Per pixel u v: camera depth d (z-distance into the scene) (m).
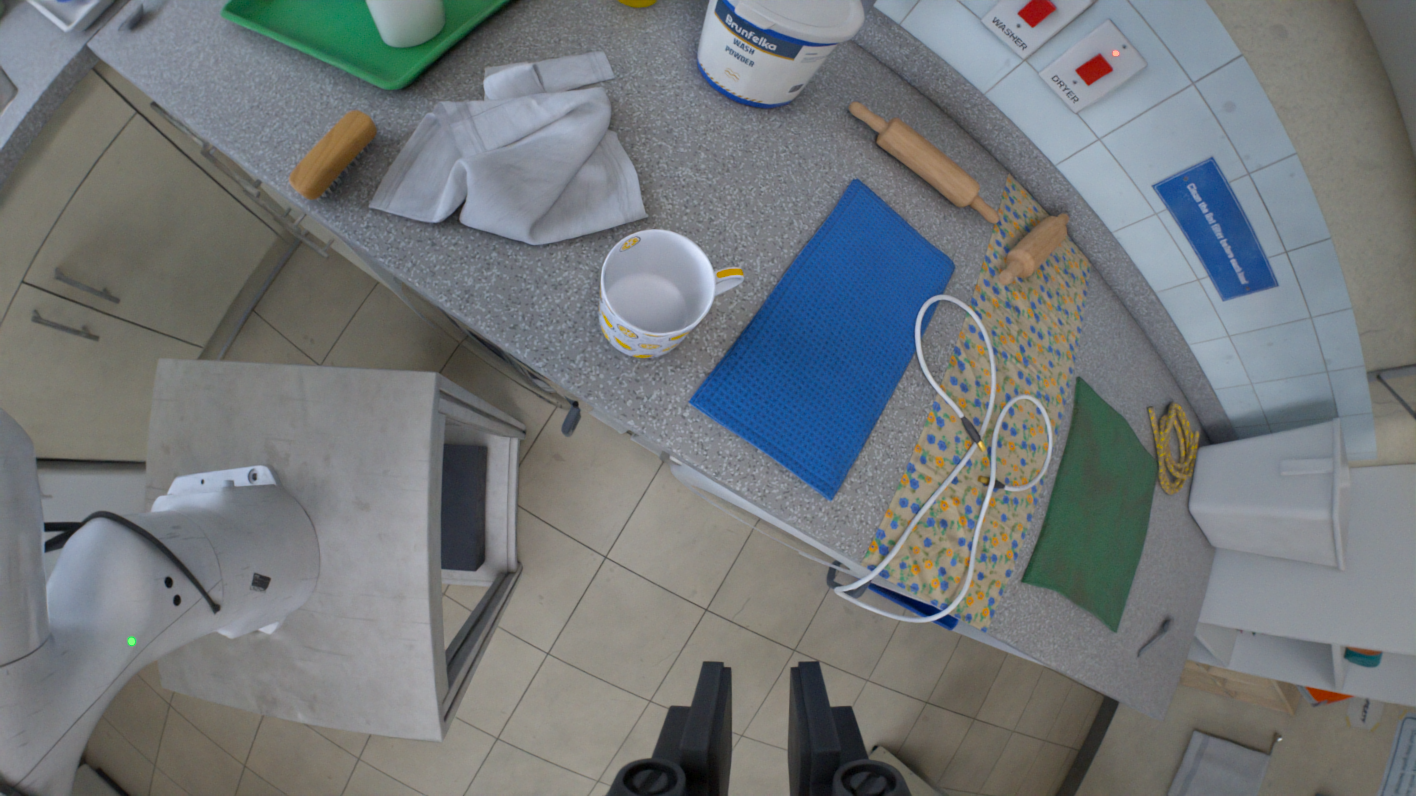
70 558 0.133
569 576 1.192
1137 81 0.351
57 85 0.209
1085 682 0.511
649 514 1.271
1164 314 0.576
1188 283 0.513
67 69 0.211
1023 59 0.417
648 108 0.426
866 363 0.448
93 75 0.267
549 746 1.102
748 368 0.413
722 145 0.442
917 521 0.440
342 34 0.341
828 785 0.066
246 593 0.269
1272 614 0.503
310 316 1.068
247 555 0.279
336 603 0.377
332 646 0.368
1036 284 0.550
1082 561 0.516
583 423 1.254
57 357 0.412
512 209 0.351
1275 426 0.556
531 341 0.371
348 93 0.343
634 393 0.389
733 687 1.267
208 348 0.906
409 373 0.430
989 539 0.473
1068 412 0.539
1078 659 0.507
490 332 0.363
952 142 0.543
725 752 0.085
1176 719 1.326
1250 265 0.408
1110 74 0.361
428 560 0.414
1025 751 1.557
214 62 0.293
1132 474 0.572
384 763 0.956
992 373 0.497
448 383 0.482
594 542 1.222
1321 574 0.439
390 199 0.346
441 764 1.006
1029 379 0.520
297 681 0.348
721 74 0.422
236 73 0.303
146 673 0.738
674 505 1.293
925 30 0.465
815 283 0.443
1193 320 0.554
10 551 0.072
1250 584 0.579
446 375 1.168
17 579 0.073
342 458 0.399
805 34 0.337
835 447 0.426
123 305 0.542
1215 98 0.296
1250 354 0.508
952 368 0.484
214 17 0.291
